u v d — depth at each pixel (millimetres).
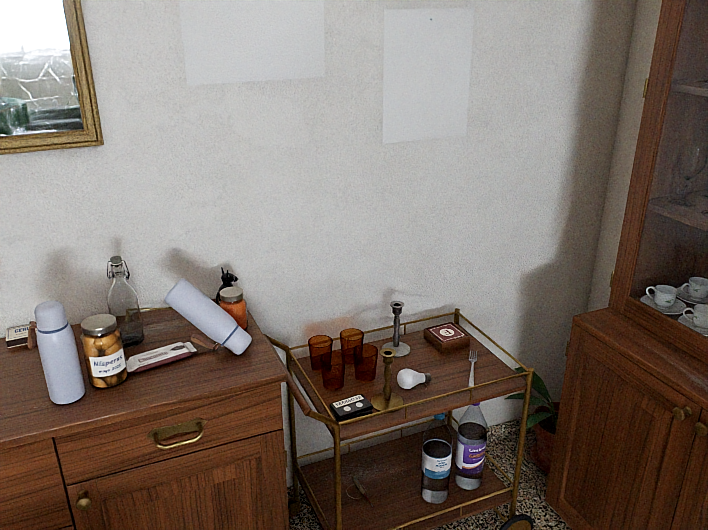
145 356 1525
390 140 1879
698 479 1554
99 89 1525
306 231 1883
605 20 2019
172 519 1528
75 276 1668
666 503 1662
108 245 1671
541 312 2395
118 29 1493
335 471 1665
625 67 2119
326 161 1824
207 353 1566
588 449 1915
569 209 2257
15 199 1543
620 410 1763
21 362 1534
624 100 2153
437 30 1808
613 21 2032
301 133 1764
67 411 1359
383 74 1794
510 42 1914
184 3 1528
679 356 1671
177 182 1680
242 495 1585
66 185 1576
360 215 1934
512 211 2160
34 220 1577
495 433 2537
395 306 1935
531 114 2042
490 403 2472
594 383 1843
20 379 1469
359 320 2079
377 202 1940
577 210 2274
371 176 1899
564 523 2166
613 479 1835
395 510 1959
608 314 1881
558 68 2017
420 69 1832
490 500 1994
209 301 1531
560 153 2147
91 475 1397
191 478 1513
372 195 1925
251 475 1578
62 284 1662
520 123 2038
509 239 2200
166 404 1389
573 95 2079
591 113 2136
